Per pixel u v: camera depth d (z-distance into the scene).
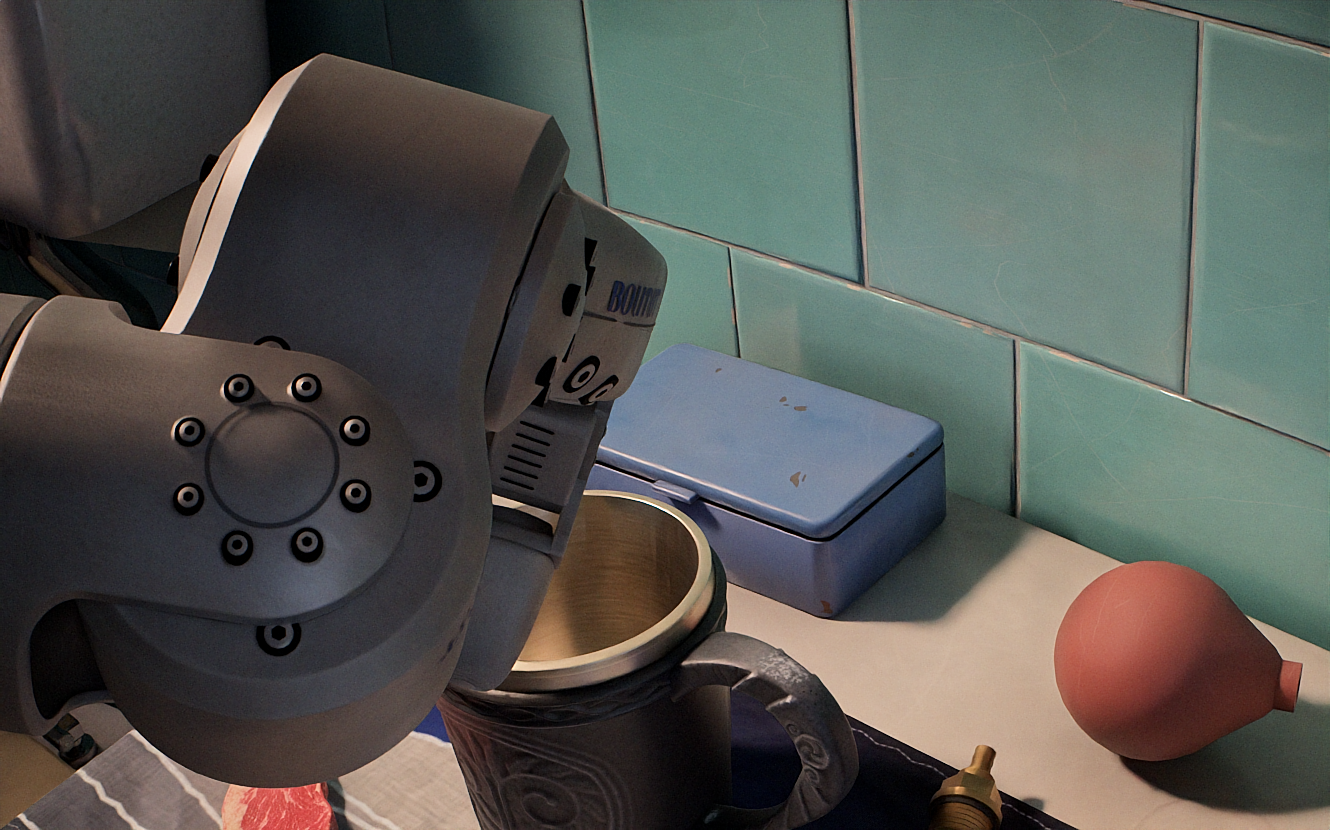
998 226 0.668
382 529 0.216
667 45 0.717
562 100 0.779
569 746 0.539
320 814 0.618
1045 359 0.694
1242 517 0.677
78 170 0.799
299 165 0.220
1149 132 0.597
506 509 0.405
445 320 0.226
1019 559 0.719
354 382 0.219
